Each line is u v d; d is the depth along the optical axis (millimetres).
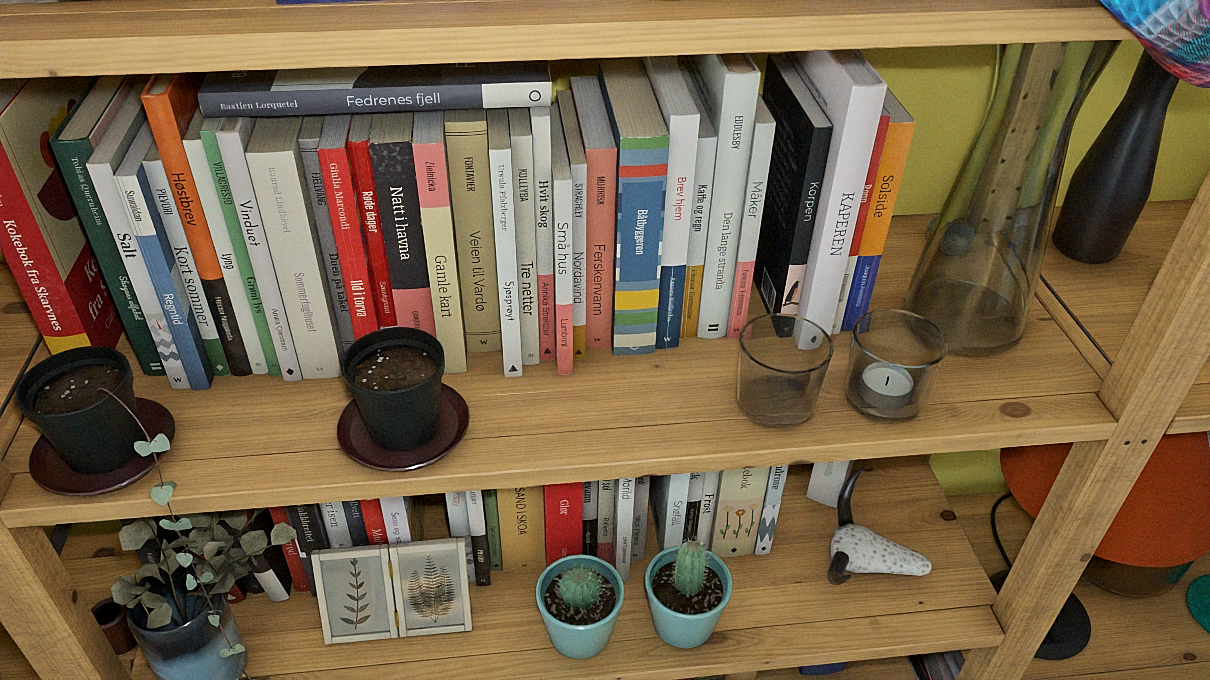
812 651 870
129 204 606
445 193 629
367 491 650
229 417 692
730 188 677
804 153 674
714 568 869
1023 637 892
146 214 613
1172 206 941
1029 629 883
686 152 644
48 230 650
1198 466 849
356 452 658
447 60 458
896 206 937
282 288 668
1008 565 1136
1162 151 932
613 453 669
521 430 686
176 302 660
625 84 690
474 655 863
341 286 696
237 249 650
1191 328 643
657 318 739
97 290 723
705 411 704
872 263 736
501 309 687
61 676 748
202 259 653
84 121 621
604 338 753
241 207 620
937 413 706
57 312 679
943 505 1008
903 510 1002
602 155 645
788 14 468
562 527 863
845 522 950
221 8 463
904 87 851
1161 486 845
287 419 691
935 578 935
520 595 912
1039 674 1030
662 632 862
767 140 653
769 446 677
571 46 461
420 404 633
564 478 666
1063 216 858
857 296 757
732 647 872
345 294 701
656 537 969
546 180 639
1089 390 728
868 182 682
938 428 693
